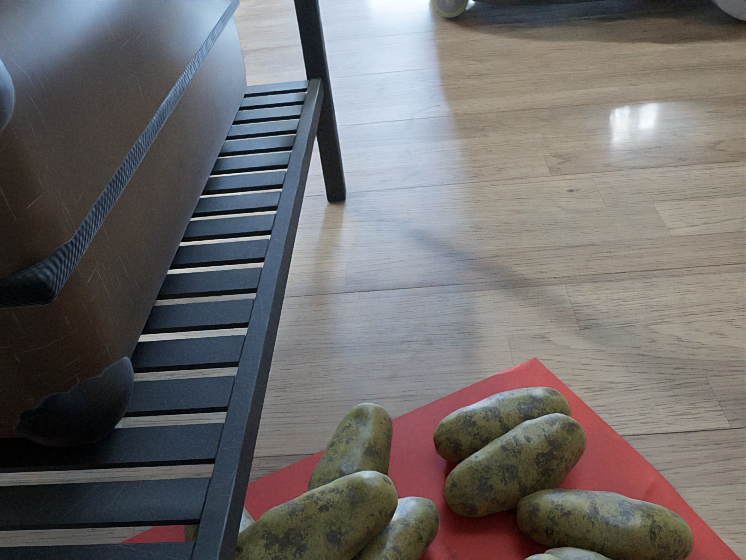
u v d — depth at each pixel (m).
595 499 0.407
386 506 0.385
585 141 0.857
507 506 0.431
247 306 0.413
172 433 0.338
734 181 0.747
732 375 0.526
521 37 1.188
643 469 0.465
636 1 1.288
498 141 0.881
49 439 0.318
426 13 1.357
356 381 0.565
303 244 0.737
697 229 0.683
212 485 0.310
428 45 1.203
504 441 0.440
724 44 1.071
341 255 0.712
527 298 0.626
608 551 0.390
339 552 0.376
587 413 0.509
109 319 0.318
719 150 0.805
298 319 0.637
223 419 0.546
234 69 0.575
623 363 0.549
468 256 0.687
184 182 0.433
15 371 0.292
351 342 0.604
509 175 0.808
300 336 0.617
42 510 0.308
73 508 0.307
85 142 0.306
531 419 0.469
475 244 0.703
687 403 0.509
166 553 0.284
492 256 0.683
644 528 0.390
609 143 0.846
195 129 0.462
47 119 0.275
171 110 0.417
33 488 0.319
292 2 1.532
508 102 0.974
